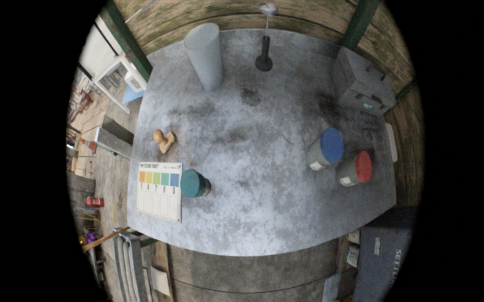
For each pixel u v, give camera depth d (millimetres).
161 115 408
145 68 493
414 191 361
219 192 343
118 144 309
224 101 407
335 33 405
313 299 882
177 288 955
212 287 981
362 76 277
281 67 437
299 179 344
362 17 239
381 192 308
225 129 384
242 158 363
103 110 1642
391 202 289
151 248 903
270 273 1012
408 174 459
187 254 1067
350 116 386
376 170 331
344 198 321
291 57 451
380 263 355
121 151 325
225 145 373
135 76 940
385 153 344
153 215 323
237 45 469
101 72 651
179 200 335
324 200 325
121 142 325
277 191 339
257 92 411
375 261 407
